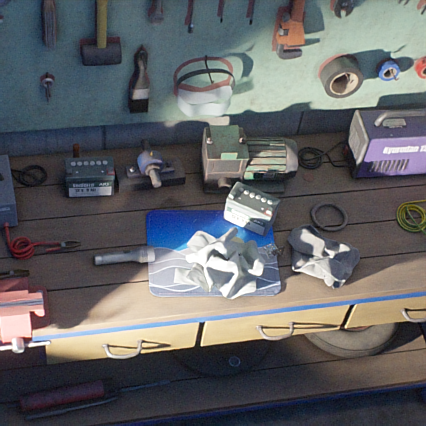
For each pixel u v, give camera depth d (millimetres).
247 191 2576
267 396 3025
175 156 2762
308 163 2805
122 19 2317
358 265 2586
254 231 2601
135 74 2480
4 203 2442
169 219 2610
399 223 2689
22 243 2498
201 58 2480
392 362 3156
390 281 2563
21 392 2940
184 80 2536
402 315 2706
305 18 2437
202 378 3040
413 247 2647
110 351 2534
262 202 2561
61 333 2396
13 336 2259
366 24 2499
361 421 3227
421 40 2592
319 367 3114
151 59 2447
